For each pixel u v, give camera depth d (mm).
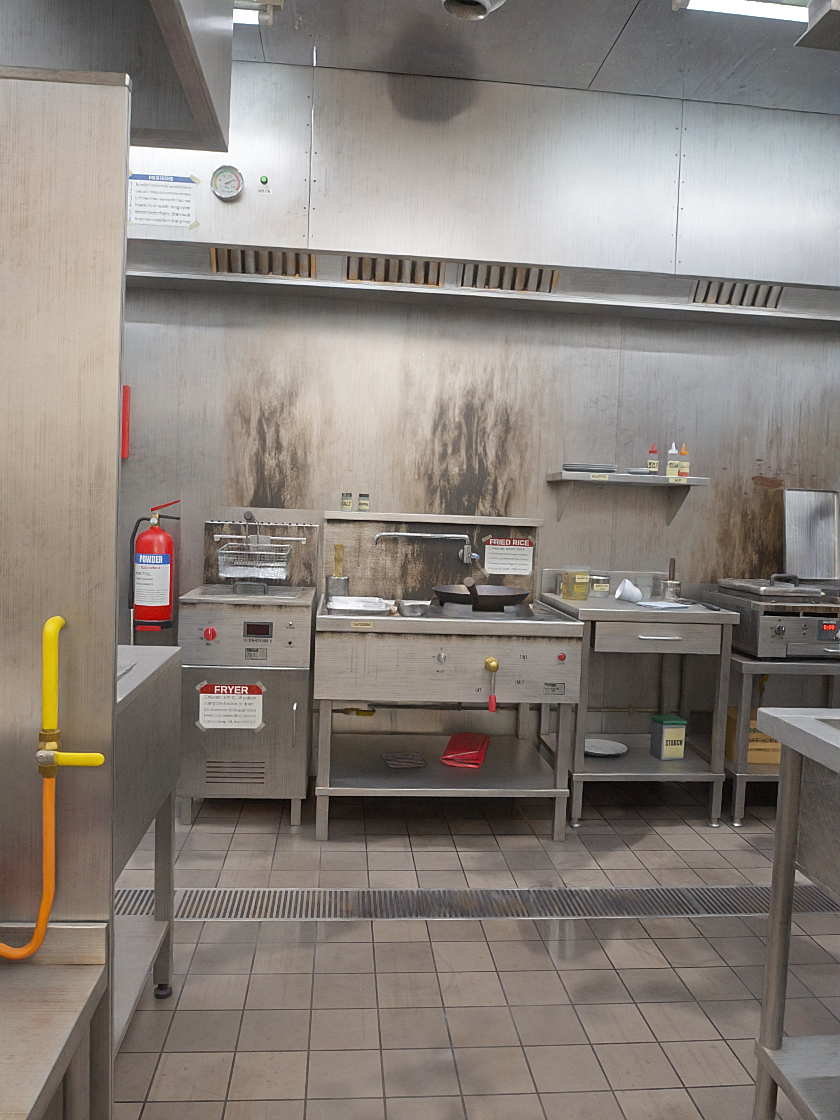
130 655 1794
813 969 2153
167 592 3361
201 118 1757
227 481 3493
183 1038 1782
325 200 2637
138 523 3367
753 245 2771
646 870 2743
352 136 2634
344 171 2637
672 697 3723
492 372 3567
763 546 3720
